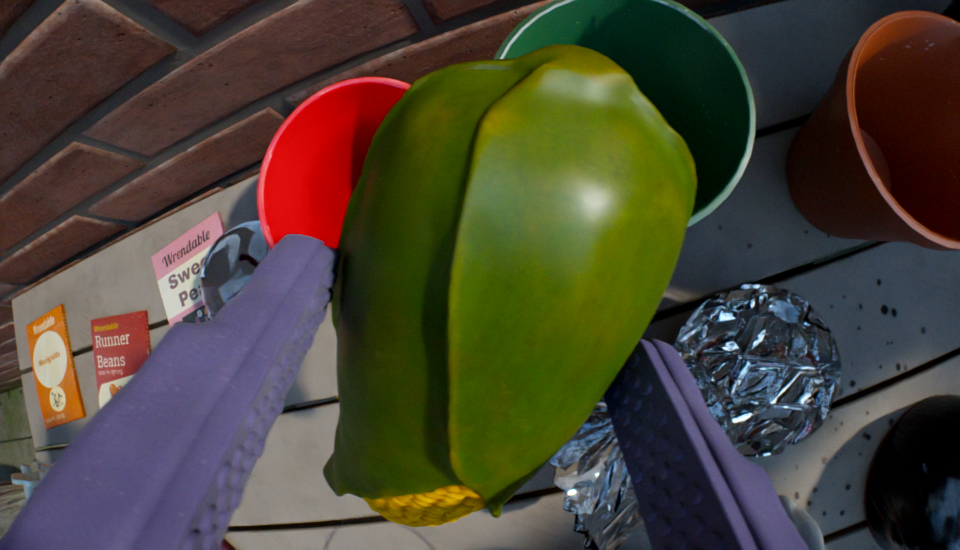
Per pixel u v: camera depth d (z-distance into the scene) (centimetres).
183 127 27.5
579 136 5.6
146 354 35.3
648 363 8.5
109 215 35.5
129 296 36.8
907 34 16.2
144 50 19.3
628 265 5.8
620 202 5.5
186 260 34.9
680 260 26.8
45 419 38.8
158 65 21.2
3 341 66.1
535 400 6.5
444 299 6.0
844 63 16.6
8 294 45.3
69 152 24.8
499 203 5.5
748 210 26.0
